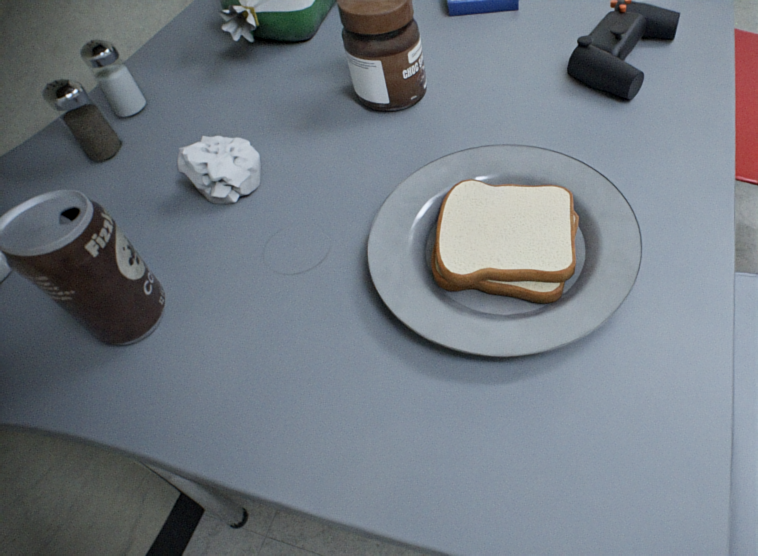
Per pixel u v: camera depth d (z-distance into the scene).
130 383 0.418
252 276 0.483
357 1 0.551
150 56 0.701
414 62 0.592
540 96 0.642
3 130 0.584
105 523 0.807
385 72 0.580
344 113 0.621
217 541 1.002
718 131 0.605
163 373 0.424
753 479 0.647
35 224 0.362
